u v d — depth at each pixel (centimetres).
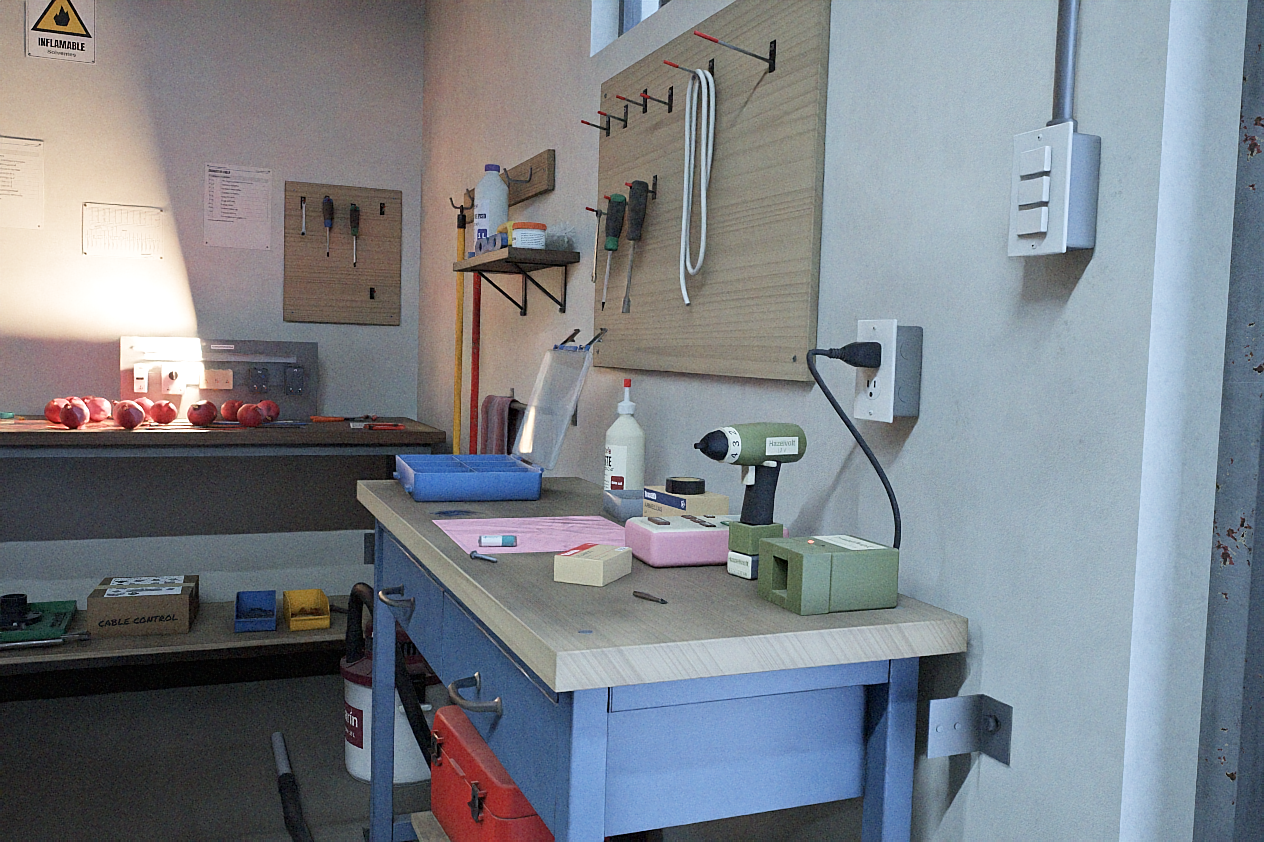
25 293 335.8
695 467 172.4
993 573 108.3
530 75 258.1
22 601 323.7
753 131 151.8
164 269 350.6
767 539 114.3
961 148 113.2
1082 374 97.6
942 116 116.1
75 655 296.8
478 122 304.8
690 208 167.8
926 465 118.3
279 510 369.8
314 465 373.3
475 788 173.1
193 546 359.9
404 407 384.0
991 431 108.7
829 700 111.3
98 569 349.2
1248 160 92.1
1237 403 93.0
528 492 181.2
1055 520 100.6
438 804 197.4
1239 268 92.9
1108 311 94.9
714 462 166.1
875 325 119.2
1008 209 106.6
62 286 339.6
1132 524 92.3
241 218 358.3
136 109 344.2
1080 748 97.6
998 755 107.0
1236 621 92.9
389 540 186.0
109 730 297.2
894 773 110.9
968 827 111.5
